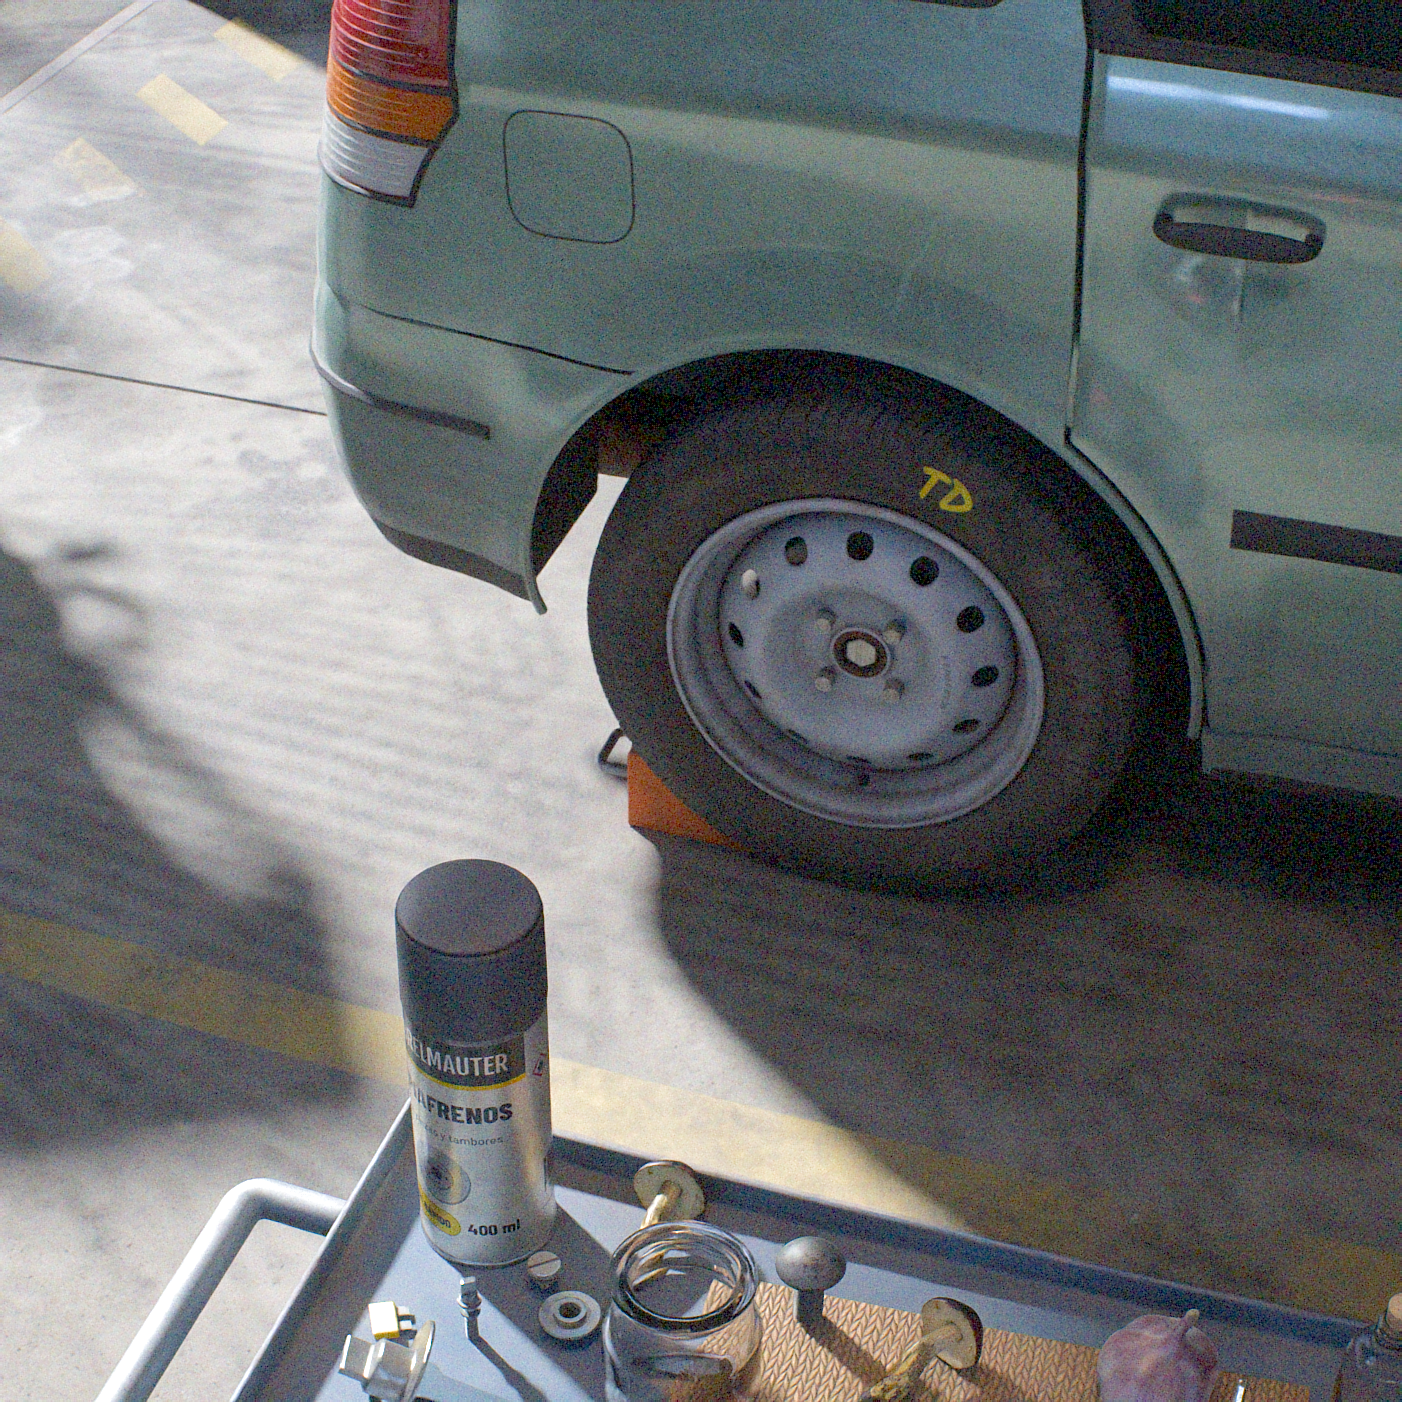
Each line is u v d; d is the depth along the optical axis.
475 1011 1.082
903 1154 2.437
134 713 2.974
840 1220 1.197
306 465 3.415
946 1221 2.369
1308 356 2.179
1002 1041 2.563
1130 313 2.215
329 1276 1.173
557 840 2.804
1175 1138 2.455
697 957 2.658
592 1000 2.604
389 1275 1.177
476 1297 1.130
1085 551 2.416
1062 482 2.434
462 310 2.477
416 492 2.664
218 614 3.136
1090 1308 1.166
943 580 2.508
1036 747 2.556
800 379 2.480
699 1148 2.442
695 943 2.675
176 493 3.358
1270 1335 1.150
